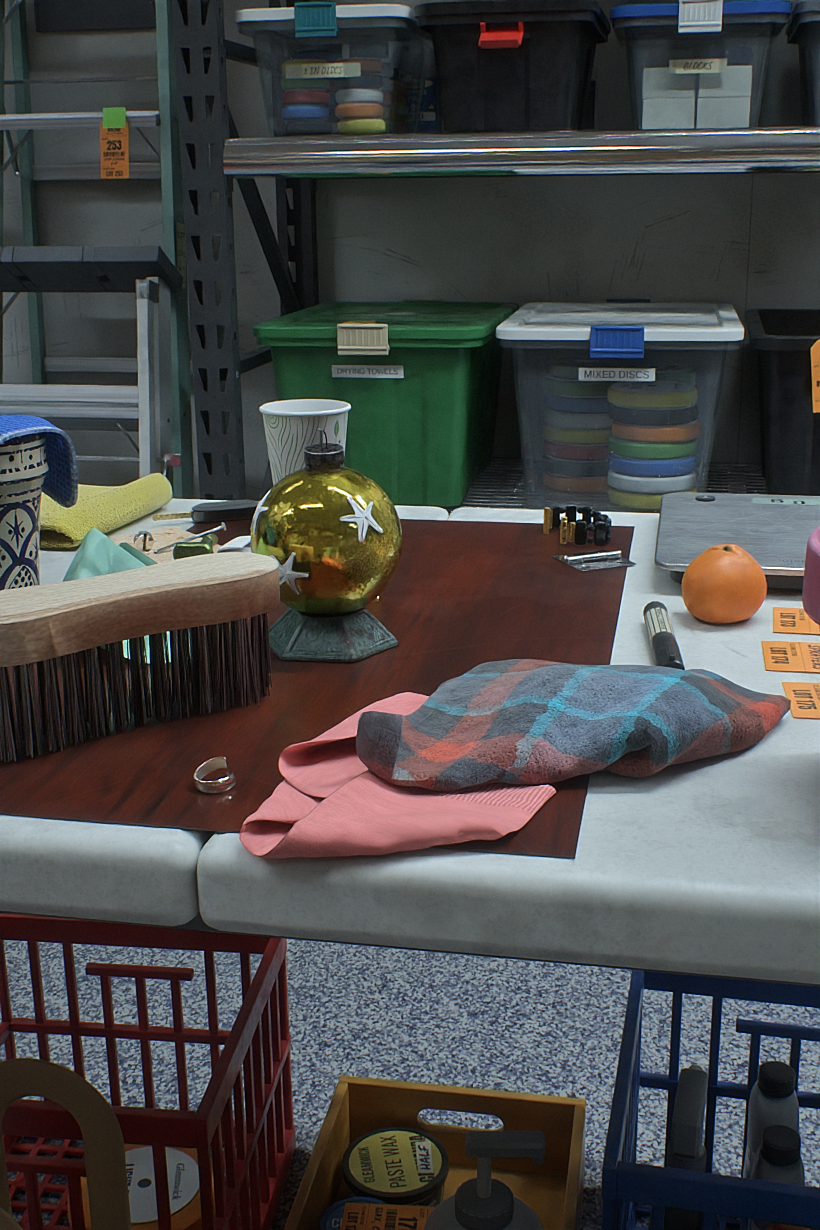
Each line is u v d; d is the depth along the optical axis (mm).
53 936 1526
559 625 974
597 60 2812
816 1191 1093
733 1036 1774
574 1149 1418
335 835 636
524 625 975
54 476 1043
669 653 858
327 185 2986
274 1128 1472
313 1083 1692
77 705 769
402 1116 1531
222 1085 1239
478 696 785
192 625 788
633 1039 1292
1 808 696
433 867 637
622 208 2885
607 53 2805
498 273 2970
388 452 2538
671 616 997
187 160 2398
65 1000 1872
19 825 681
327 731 740
